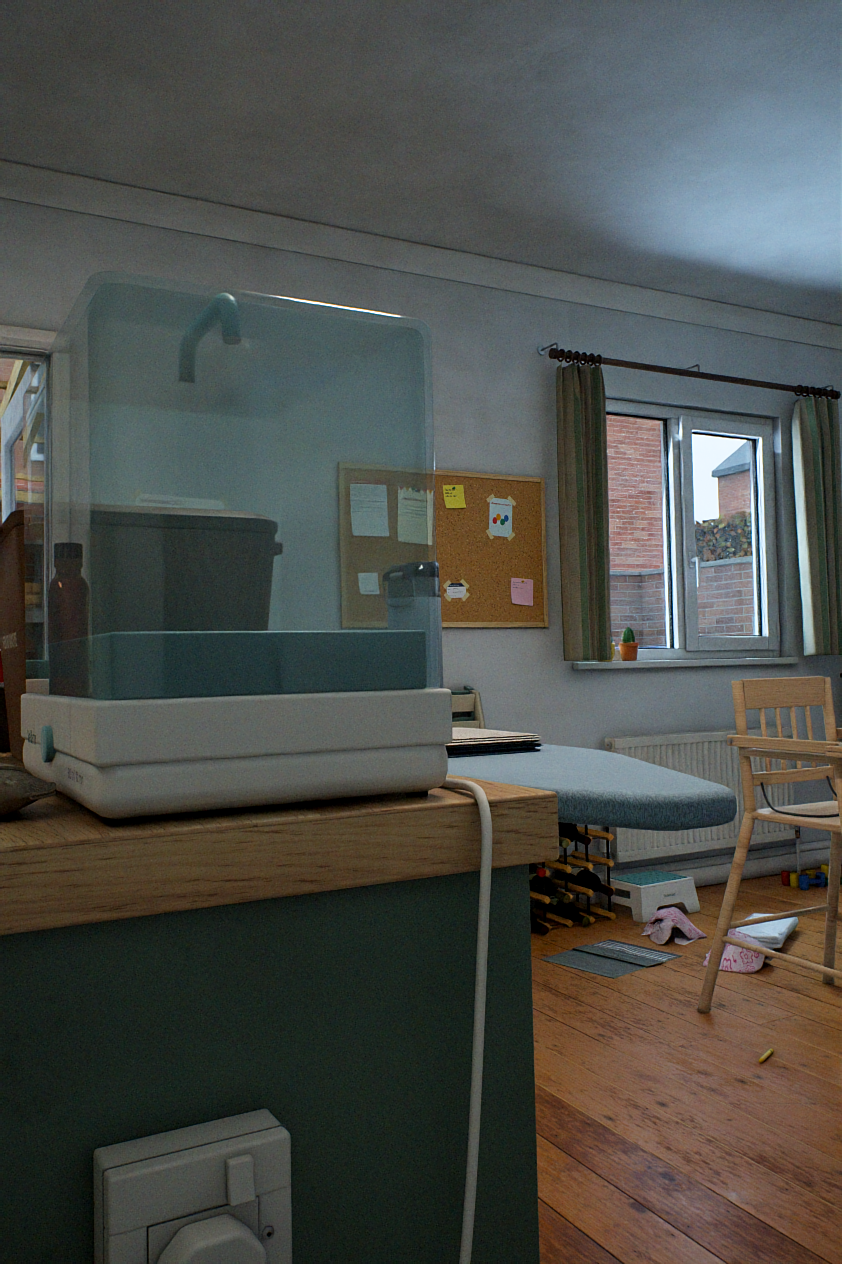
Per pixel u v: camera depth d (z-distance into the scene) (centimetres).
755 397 473.2
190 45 259.4
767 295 447.5
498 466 405.2
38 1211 47.4
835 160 327.5
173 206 344.0
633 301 439.0
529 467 412.2
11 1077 47.0
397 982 56.4
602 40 261.2
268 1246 48.8
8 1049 47.0
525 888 60.6
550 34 258.2
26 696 70.7
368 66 270.0
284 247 365.4
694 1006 292.5
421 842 55.8
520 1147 59.7
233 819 52.1
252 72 271.5
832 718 300.2
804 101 292.3
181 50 261.4
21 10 244.7
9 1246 46.7
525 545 408.6
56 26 250.9
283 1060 53.2
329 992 54.5
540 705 410.2
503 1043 59.4
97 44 258.3
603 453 413.4
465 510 396.1
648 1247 173.8
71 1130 48.2
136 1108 49.6
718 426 464.2
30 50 260.3
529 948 60.5
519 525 407.6
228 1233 46.0
